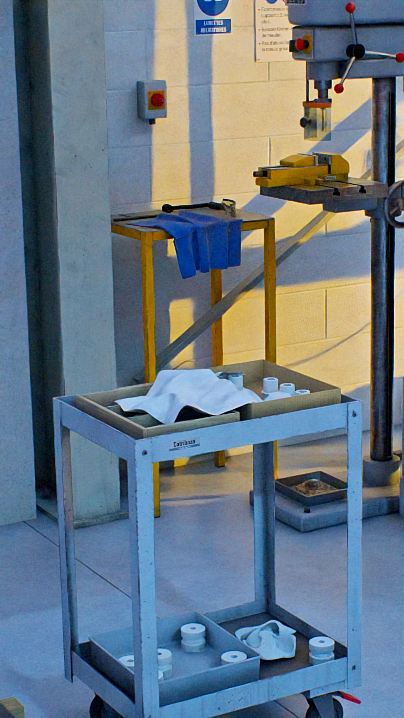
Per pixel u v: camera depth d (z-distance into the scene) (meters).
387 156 5.180
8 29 4.959
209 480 5.713
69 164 4.989
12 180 5.065
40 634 4.397
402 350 6.309
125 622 4.467
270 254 5.347
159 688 3.512
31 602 4.625
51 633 4.402
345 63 5.000
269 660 3.774
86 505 5.262
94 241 5.086
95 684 3.662
